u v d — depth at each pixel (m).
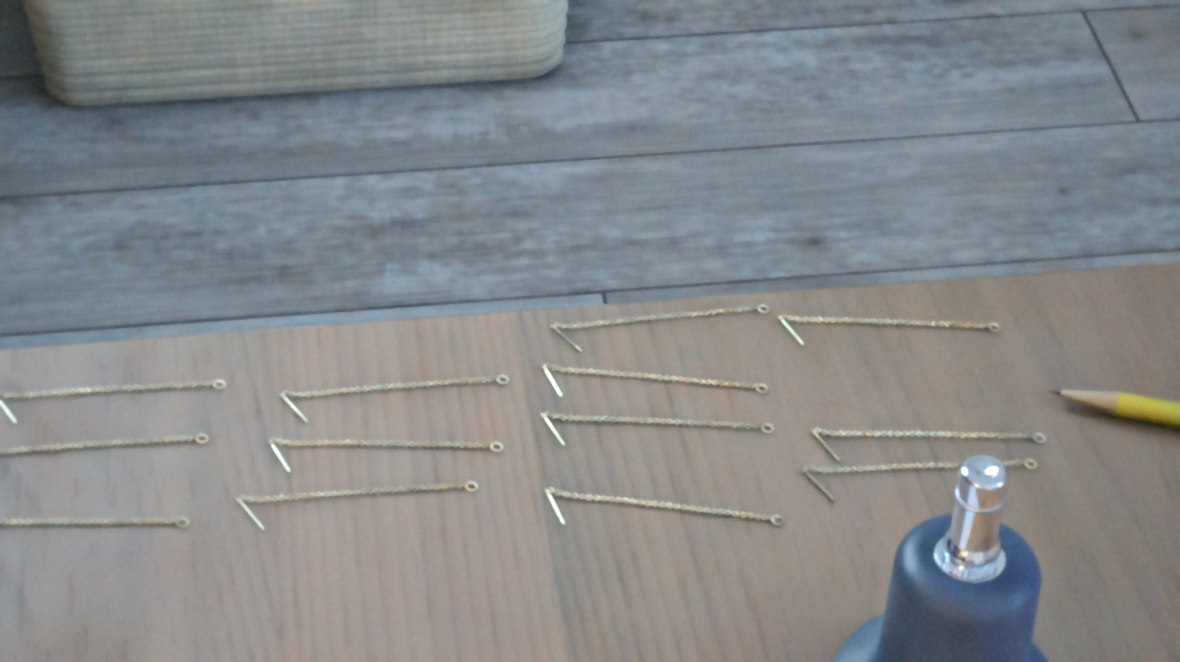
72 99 1.530
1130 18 1.627
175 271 1.412
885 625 0.578
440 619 0.630
